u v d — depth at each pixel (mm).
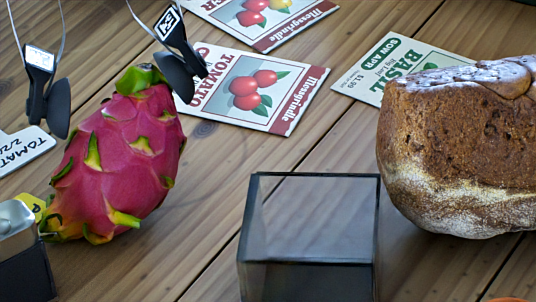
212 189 913
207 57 1025
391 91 824
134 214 856
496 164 808
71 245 883
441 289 827
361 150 932
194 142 953
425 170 801
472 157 805
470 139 803
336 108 969
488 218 812
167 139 851
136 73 850
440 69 844
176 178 925
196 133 960
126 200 846
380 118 846
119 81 846
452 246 854
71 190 851
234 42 1041
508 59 850
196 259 863
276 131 952
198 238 878
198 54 845
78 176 848
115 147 840
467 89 800
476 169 807
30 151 956
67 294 849
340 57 1016
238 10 1069
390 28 1039
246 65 1013
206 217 893
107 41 1056
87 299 844
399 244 859
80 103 998
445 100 798
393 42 1021
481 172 808
